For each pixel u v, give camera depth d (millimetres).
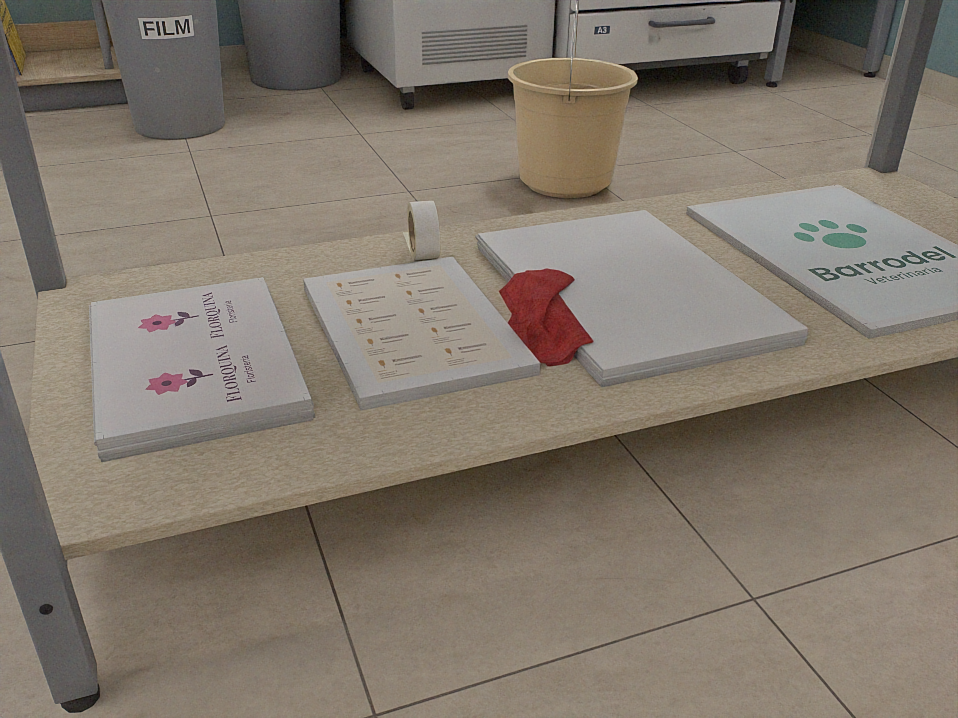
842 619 1019
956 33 2769
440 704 915
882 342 1191
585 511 1168
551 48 2684
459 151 2361
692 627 1006
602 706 916
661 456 1269
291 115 2608
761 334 1152
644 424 1046
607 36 2637
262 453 970
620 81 2092
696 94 2860
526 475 1229
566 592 1048
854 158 2360
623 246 1375
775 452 1280
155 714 900
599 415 1039
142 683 932
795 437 1312
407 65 2554
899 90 1668
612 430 1032
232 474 939
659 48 2717
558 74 2157
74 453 965
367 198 2074
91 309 1174
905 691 937
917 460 1270
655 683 941
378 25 2631
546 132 1991
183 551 1095
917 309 1239
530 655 969
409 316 1194
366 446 983
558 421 1028
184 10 2247
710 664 963
